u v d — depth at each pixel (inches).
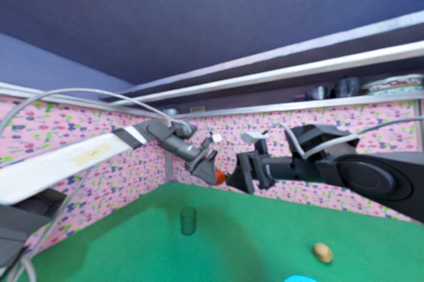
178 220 20.43
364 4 32.14
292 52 28.57
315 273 12.42
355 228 18.03
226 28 38.66
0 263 4.77
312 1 31.16
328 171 5.18
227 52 50.19
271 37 42.73
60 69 50.10
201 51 49.24
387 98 19.41
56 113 17.13
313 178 6.53
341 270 12.64
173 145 11.23
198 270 12.90
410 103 19.45
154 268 13.18
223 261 13.75
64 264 13.77
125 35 40.62
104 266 13.48
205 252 14.84
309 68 11.07
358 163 4.20
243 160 8.59
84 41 42.82
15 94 13.47
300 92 48.83
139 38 41.99
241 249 15.13
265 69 35.57
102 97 60.63
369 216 20.48
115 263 13.77
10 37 40.05
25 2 30.07
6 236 4.89
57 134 17.13
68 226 17.71
